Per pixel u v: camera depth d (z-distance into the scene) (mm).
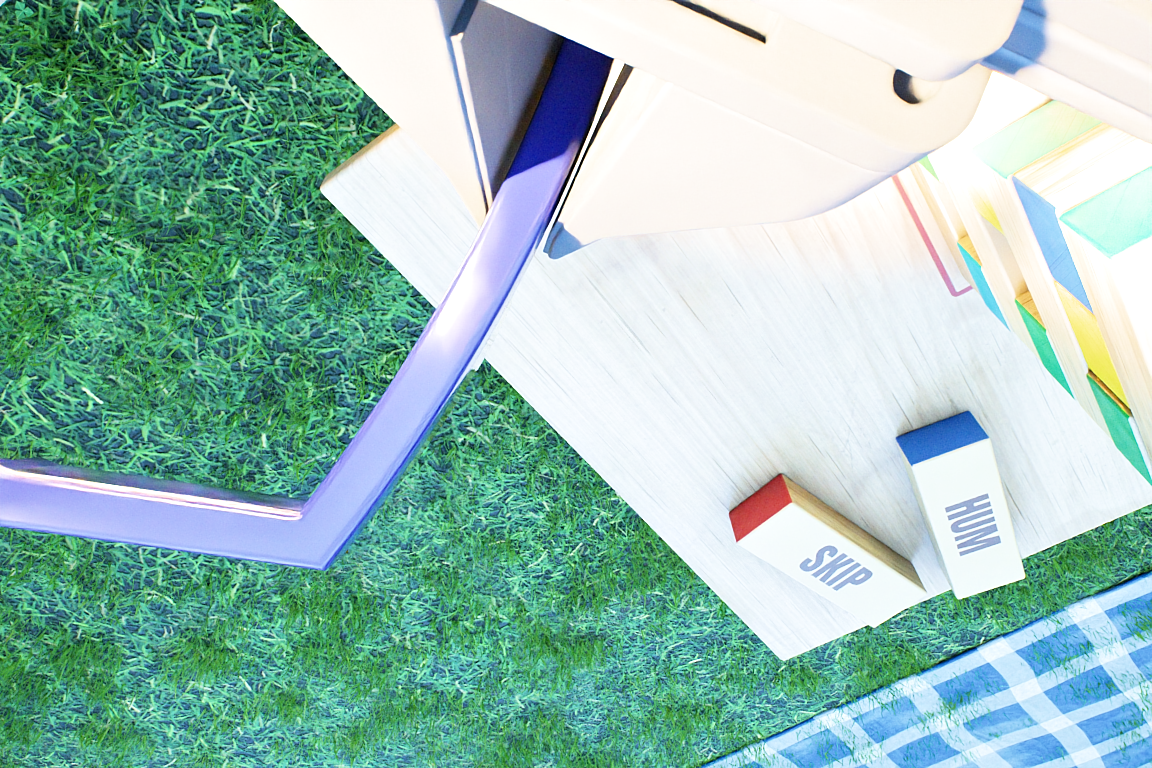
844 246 545
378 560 1295
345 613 1364
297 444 1125
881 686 1586
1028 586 1436
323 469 1177
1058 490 695
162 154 896
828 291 564
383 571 1310
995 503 648
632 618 1420
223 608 1337
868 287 565
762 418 628
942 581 757
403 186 501
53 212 927
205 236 956
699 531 697
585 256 537
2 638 1345
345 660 1437
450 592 1350
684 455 645
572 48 111
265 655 1415
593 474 1216
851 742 1696
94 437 1117
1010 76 56
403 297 1020
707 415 623
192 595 1314
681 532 697
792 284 559
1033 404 637
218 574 1290
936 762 1761
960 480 630
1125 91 53
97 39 824
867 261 552
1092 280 301
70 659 1366
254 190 927
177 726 1520
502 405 1130
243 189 925
